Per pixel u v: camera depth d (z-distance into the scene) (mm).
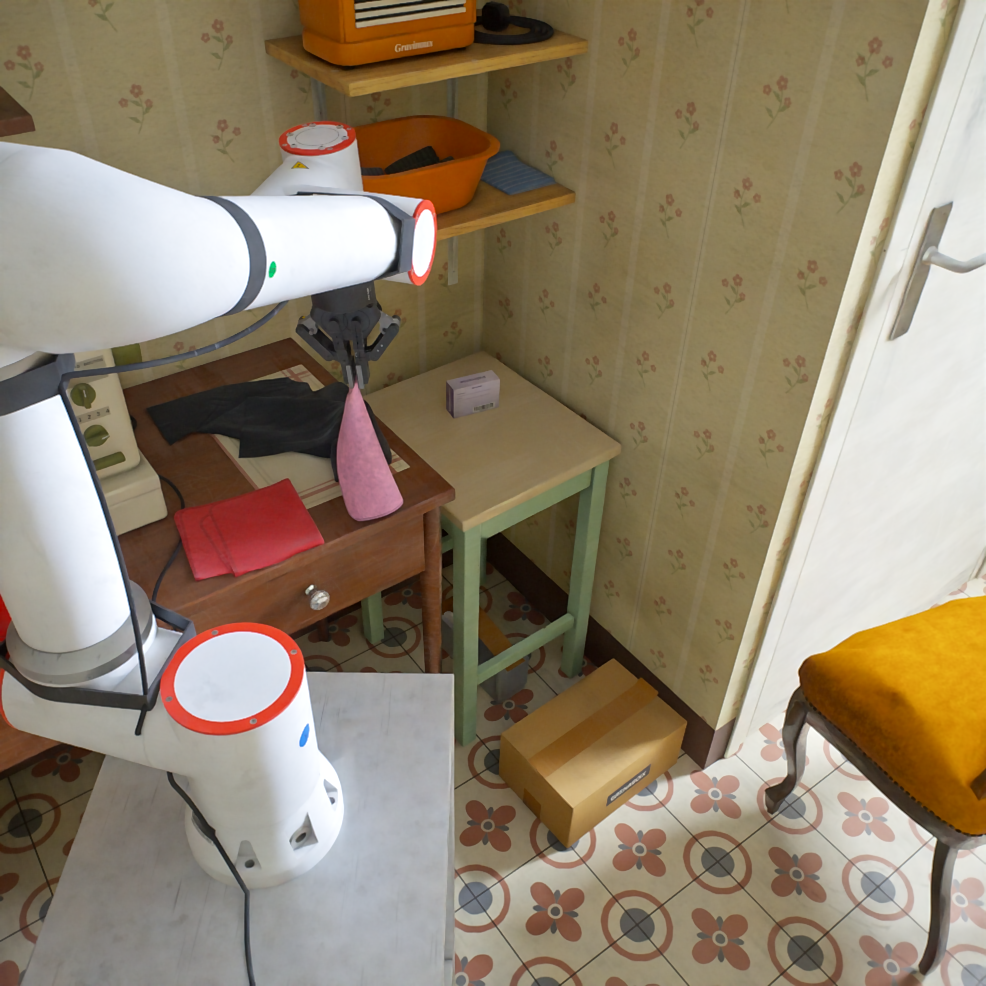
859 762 1490
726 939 1582
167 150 1344
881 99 1041
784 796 1708
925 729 1387
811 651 1844
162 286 524
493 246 1771
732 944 1576
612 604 1890
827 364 1248
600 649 1996
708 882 1660
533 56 1331
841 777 1832
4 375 577
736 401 1396
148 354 1498
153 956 798
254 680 764
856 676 1465
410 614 2145
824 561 1627
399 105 1527
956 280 1346
